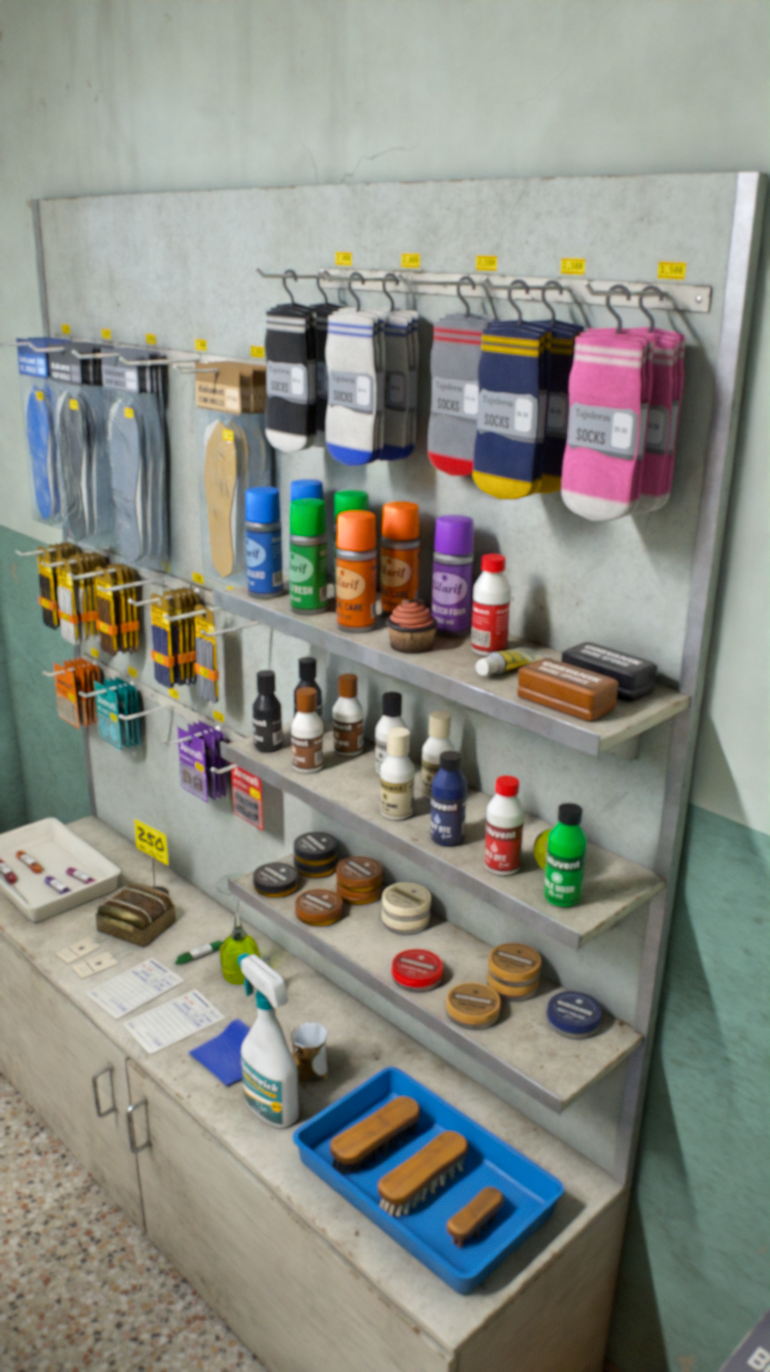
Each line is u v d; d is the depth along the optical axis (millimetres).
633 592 1274
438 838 1405
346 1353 1509
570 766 1417
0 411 2395
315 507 1441
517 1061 1393
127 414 1839
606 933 1448
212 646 1844
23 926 2119
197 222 1683
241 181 1616
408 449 1425
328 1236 1466
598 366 1098
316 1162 1539
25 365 2046
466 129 1297
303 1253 1520
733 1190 1429
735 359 1102
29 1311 1895
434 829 1406
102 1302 1917
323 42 1424
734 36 1036
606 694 1178
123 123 1792
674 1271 1552
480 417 1234
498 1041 1429
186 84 1649
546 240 1232
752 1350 1161
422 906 1636
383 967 1573
